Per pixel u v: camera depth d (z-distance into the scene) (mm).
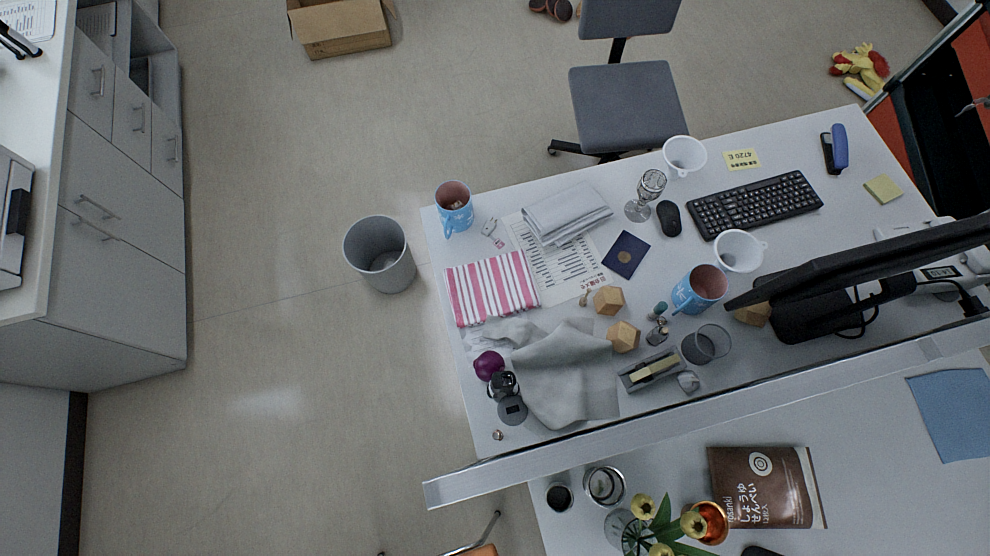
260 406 1806
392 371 1848
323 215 2114
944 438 1069
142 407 1812
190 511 1674
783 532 1009
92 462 1740
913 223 1234
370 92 2374
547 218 1203
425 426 1769
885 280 905
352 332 1910
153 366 1744
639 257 1227
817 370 644
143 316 1598
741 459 1025
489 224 1258
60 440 1675
